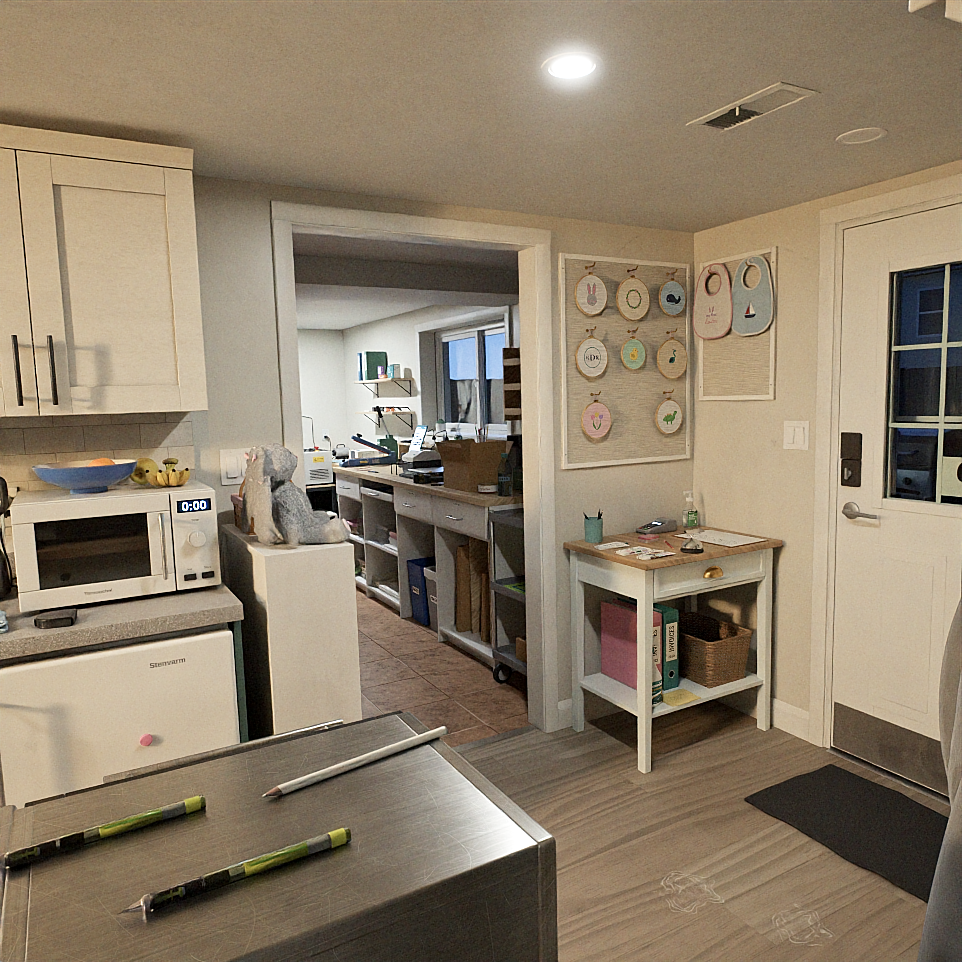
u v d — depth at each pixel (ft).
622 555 9.121
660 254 10.546
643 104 5.945
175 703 5.845
